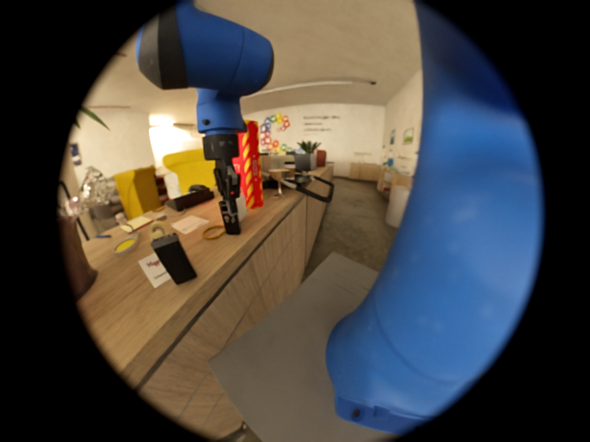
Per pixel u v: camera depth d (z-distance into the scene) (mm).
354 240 1856
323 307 198
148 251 216
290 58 2518
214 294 212
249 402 69
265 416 57
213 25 53
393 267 64
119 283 120
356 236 1950
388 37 1336
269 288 472
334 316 182
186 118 5695
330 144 6768
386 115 5044
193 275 176
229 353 120
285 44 1964
